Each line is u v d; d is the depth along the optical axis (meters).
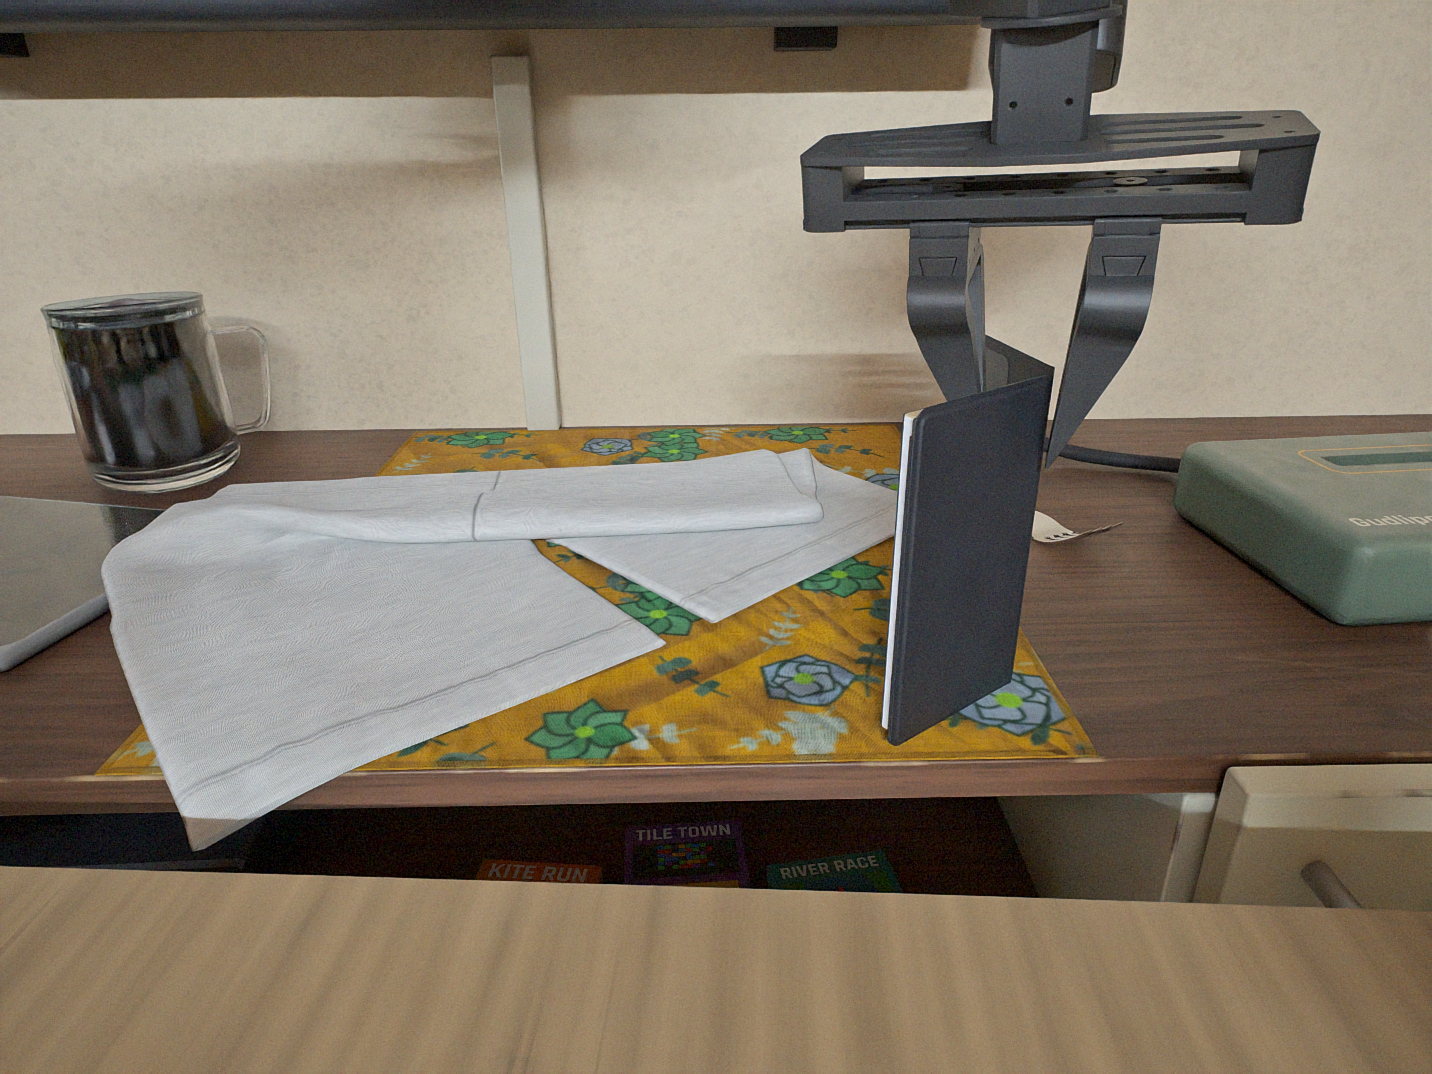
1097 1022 0.216
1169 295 0.705
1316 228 0.687
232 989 0.226
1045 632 0.436
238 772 0.341
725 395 0.732
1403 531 0.423
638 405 0.734
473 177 0.663
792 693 0.390
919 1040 0.212
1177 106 0.652
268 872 0.523
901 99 0.647
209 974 0.230
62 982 0.229
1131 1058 0.207
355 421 0.735
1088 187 0.304
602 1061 0.208
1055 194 0.289
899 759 0.349
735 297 0.701
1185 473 0.542
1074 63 0.272
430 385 0.725
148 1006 0.222
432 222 0.675
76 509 0.563
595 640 0.422
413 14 0.538
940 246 0.304
